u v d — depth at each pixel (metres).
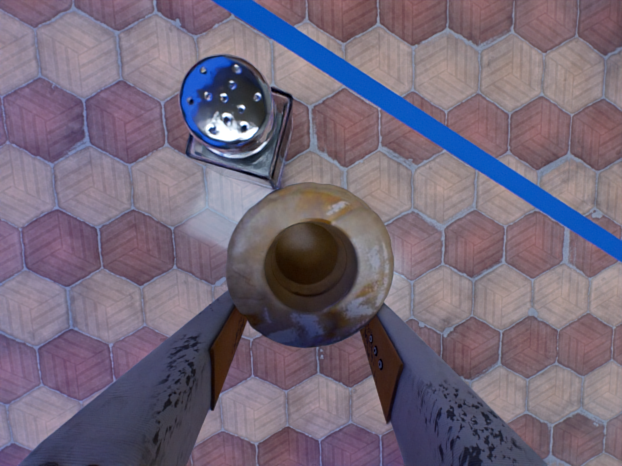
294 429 0.190
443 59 0.174
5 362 0.171
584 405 0.207
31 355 0.172
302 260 0.167
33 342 0.171
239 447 0.189
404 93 0.174
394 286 0.186
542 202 0.188
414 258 0.185
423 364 0.069
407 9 0.169
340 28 0.167
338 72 0.169
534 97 0.181
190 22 0.160
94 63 0.159
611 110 0.186
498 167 0.183
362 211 0.087
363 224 0.088
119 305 0.173
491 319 0.194
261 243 0.086
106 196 0.166
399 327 0.087
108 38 0.158
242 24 0.163
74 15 0.155
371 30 0.169
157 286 0.174
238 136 0.093
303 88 0.169
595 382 0.206
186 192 0.169
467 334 0.194
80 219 0.166
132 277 0.172
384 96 0.173
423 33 0.171
